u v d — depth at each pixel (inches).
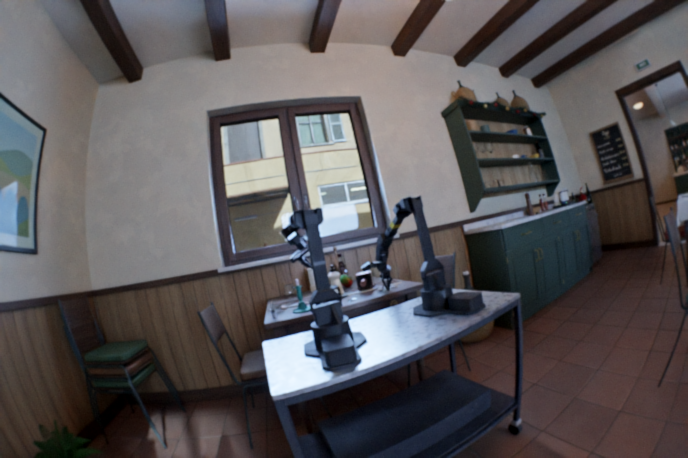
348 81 89.38
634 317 41.52
